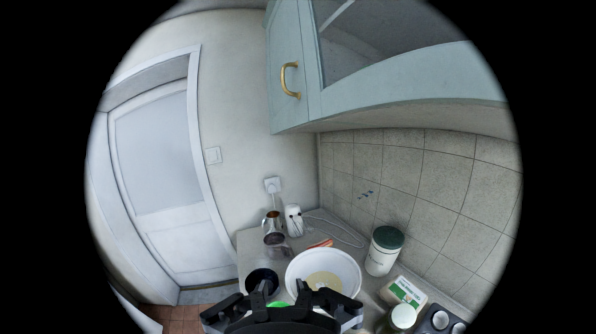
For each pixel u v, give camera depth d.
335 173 0.711
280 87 0.383
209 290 0.923
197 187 0.817
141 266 0.435
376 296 0.293
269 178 0.741
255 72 0.554
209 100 0.500
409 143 0.314
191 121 0.479
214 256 0.993
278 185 0.768
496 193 0.089
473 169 0.148
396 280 0.278
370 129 0.439
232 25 0.364
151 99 0.436
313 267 0.423
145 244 0.601
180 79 0.512
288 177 0.821
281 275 0.428
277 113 0.470
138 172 0.525
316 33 0.157
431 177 0.268
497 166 0.083
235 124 0.603
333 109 0.187
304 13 0.146
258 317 0.057
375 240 0.355
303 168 0.850
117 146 0.348
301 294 0.103
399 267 0.373
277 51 0.339
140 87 0.299
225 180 0.657
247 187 0.724
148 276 0.460
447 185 0.224
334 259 0.418
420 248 0.308
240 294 0.096
